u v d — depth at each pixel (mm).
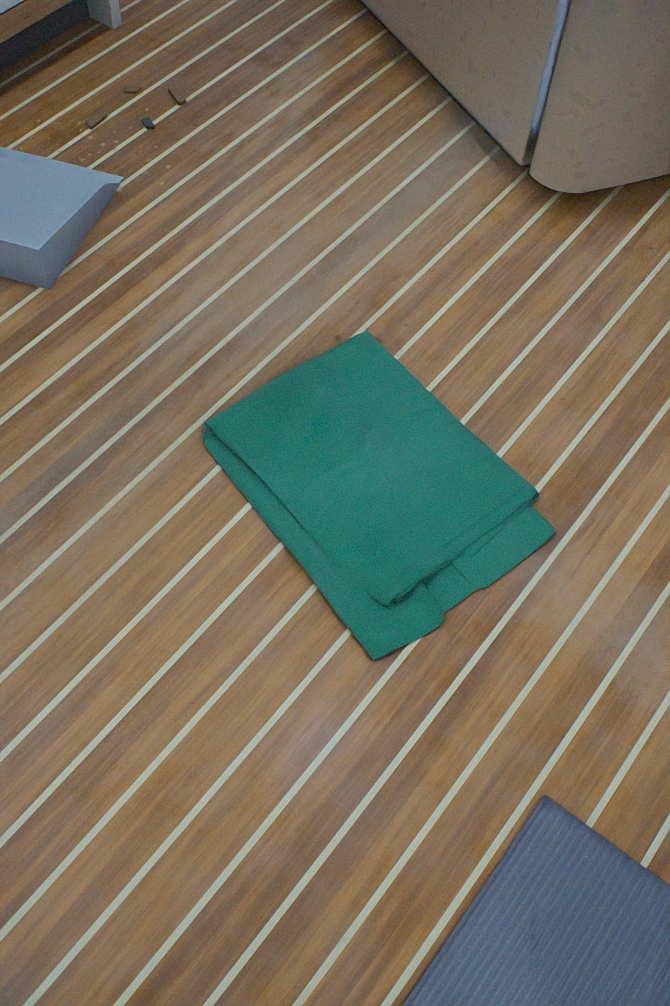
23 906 817
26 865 834
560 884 839
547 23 1112
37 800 863
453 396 1118
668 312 1200
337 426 1059
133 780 876
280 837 855
